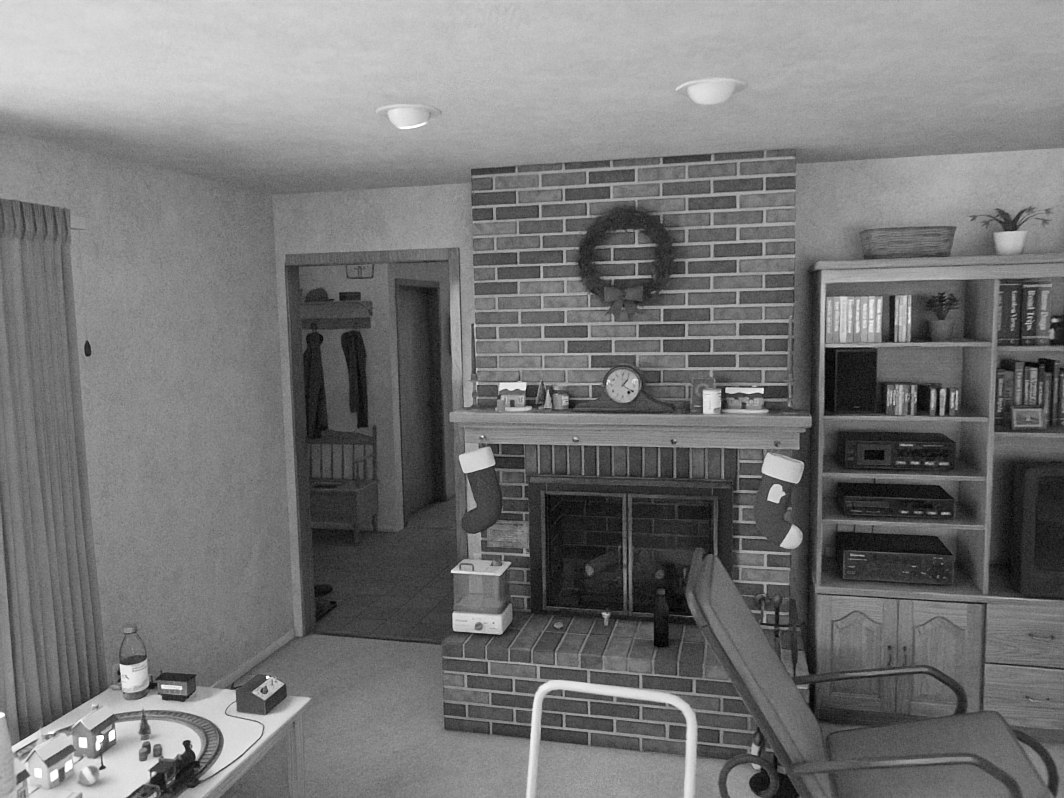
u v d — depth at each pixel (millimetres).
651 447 3704
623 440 3607
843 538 3763
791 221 3470
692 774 1936
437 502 7978
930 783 2332
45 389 2888
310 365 6805
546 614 3886
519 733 3539
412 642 4609
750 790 3137
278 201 4480
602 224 3591
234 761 2538
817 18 1892
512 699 3531
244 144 3155
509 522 3903
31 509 2829
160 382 3633
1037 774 2251
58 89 2351
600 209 3651
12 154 2892
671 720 3373
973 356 3566
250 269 4290
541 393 3736
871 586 3520
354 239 4397
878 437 3617
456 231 4258
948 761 2158
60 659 2955
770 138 3240
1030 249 3638
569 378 3765
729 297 3559
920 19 1913
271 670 4282
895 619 3474
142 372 3524
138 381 3501
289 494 4651
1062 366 3648
